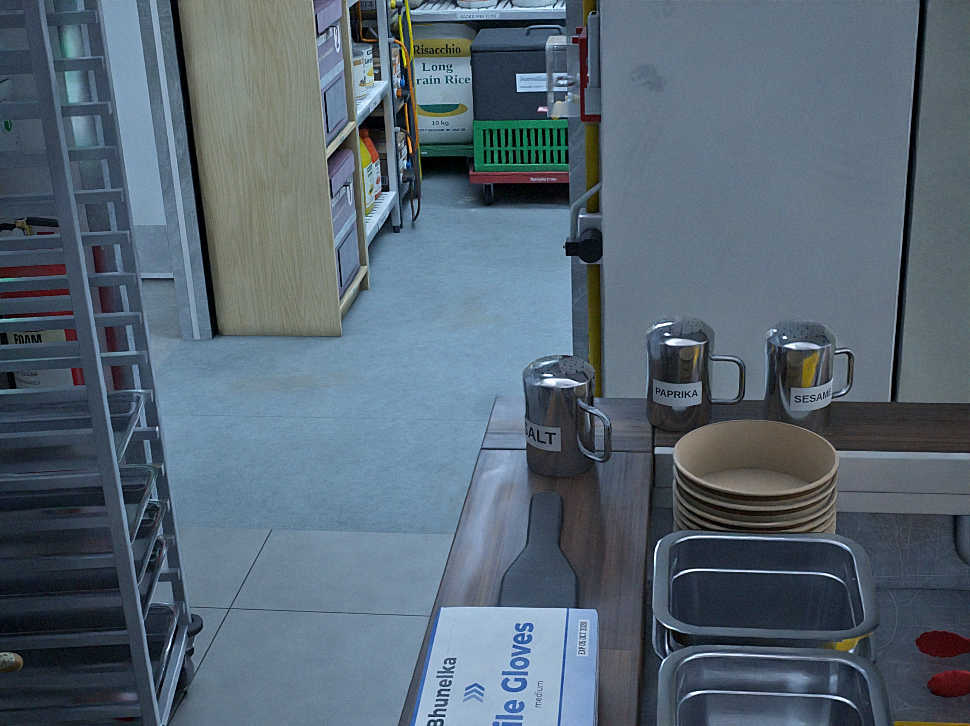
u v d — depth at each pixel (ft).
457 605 3.876
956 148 7.233
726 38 7.163
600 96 7.623
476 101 18.518
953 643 4.419
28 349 7.236
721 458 4.514
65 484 7.546
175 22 13.927
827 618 4.018
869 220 7.440
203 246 14.841
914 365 7.726
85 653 9.000
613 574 3.988
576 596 3.833
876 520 4.725
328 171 14.823
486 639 3.344
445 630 3.388
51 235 8.133
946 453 4.579
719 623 4.089
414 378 13.994
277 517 11.532
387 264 17.173
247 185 14.543
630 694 3.479
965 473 4.560
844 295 7.619
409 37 18.809
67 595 7.843
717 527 4.148
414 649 9.746
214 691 9.395
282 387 13.927
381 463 12.339
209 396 13.802
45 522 7.630
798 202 7.450
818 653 3.473
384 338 14.990
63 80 9.741
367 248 16.420
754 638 3.554
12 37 9.665
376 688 9.354
